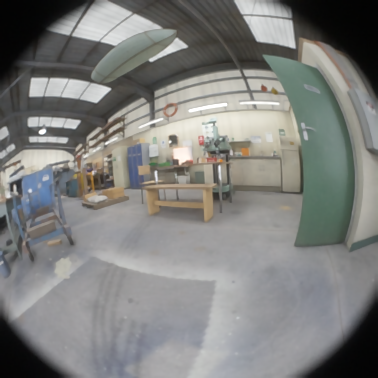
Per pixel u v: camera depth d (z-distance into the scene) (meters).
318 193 0.733
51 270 0.638
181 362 0.176
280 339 0.144
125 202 3.450
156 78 4.192
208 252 1.176
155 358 0.194
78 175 4.744
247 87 3.101
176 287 0.784
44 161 7.880
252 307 0.499
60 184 10.272
